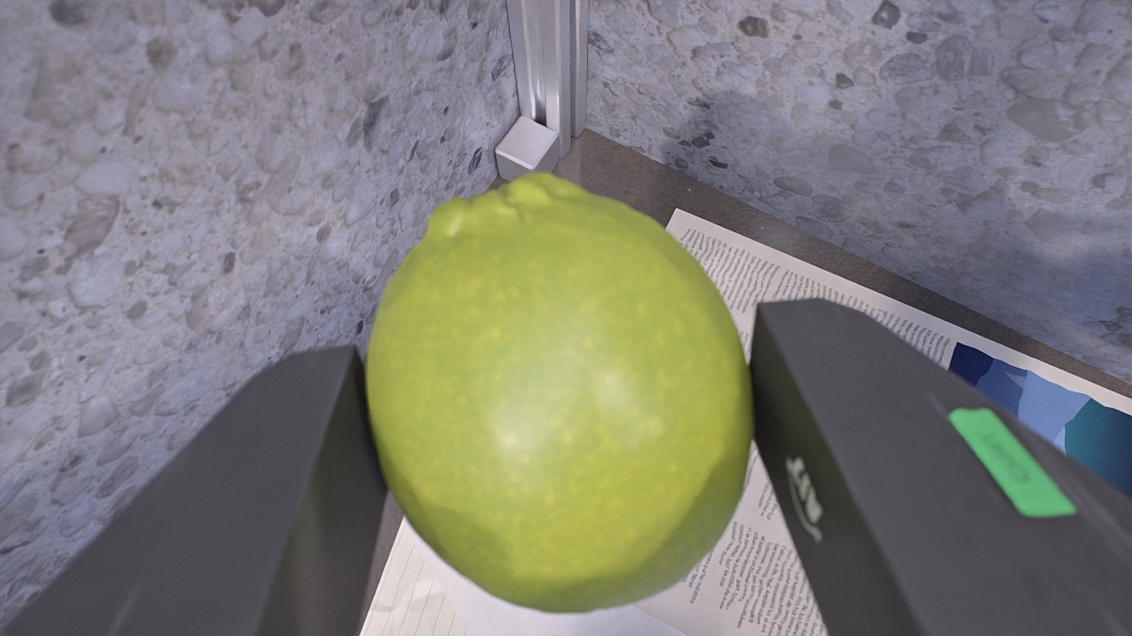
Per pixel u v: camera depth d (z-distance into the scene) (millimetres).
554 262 76
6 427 166
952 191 277
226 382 239
